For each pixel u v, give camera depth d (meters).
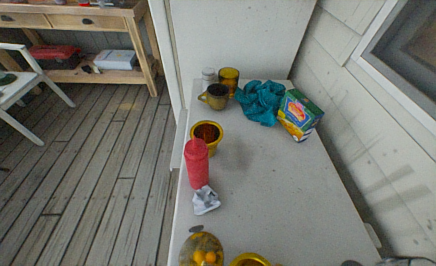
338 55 0.608
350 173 0.551
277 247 0.383
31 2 1.313
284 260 0.368
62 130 1.631
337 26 0.622
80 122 1.705
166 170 1.411
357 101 0.532
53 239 1.074
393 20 0.437
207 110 0.662
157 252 1.054
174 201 1.255
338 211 0.439
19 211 1.168
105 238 1.090
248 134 0.593
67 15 1.374
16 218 1.139
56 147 1.507
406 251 0.394
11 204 1.194
